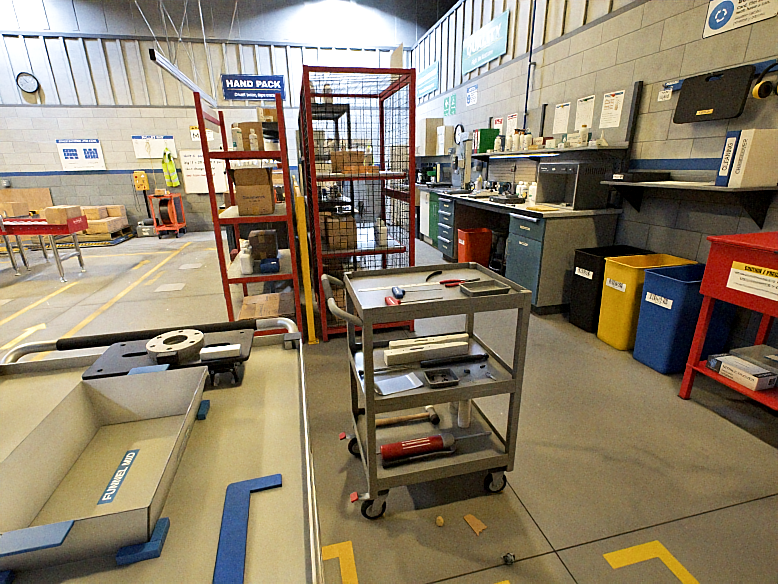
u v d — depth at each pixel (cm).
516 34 449.4
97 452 57.9
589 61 342.8
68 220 459.8
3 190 721.2
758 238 187.1
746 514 147.0
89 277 490.3
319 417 208.8
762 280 173.6
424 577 127.2
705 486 159.9
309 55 769.4
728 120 239.2
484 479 157.0
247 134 270.8
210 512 47.4
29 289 445.9
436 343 165.0
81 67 695.8
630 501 153.6
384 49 793.3
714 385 230.2
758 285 175.3
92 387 63.3
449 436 154.3
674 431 192.3
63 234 457.5
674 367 242.5
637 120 301.1
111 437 61.1
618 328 272.4
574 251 325.9
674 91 270.6
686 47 260.0
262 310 313.1
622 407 211.7
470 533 141.9
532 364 258.3
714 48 243.3
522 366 137.4
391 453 148.6
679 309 227.7
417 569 129.7
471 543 138.1
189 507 48.2
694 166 261.7
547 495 157.2
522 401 218.9
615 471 168.5
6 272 523.4
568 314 340.3
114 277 487.8
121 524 39.8
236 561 40.9
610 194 322.3
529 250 334.1
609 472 168.1
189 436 60.3
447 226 504.0
